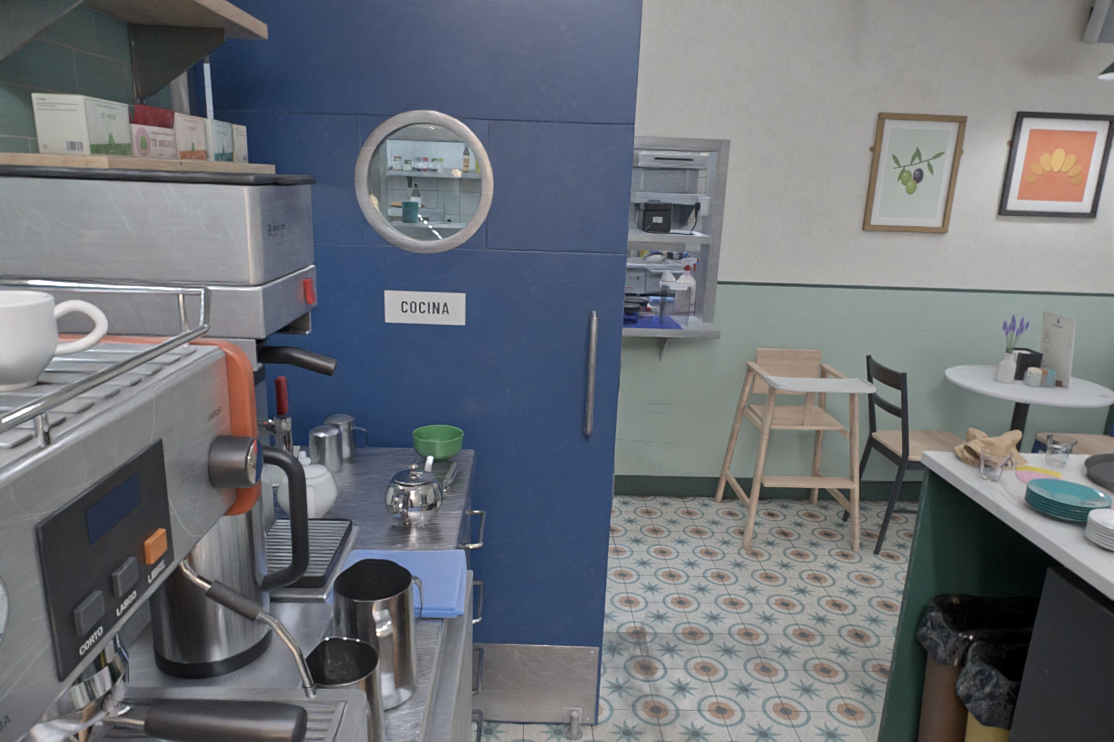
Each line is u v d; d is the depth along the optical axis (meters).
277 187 0.809
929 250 3.548
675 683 2.401
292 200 0.862
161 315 0.771
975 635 1.778
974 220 3.518
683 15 3.255
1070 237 3.551
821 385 3.107
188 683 0.913
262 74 1.737
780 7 3.258
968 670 1.710
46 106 0.979
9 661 0.369
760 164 3.426
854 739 2.185
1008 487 1.659
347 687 0.784
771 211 3.481
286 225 0.843
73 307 0.491
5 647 0.365
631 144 1.771
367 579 0.998
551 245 1.833
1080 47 3.334
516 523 2.023
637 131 3.374
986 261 3.569
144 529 0.494
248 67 1.734
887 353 3.673
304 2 1.698
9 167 0.731
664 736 2.170
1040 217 3.523
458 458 1.766
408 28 1.710
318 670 0.854
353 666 0.868
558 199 1.805
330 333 1.893
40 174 0.733
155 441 0.508
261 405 1.259
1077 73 3.362
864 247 3.536
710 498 3.824
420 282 1.858
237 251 0.757
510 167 1.787
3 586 0.352
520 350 1.901
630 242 3.589
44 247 0.751
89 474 0.433
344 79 1.739
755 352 3.653
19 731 0.377
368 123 1.764
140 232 0.749
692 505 3.733
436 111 1.755
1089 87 3.379
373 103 1.752
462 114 1.757
